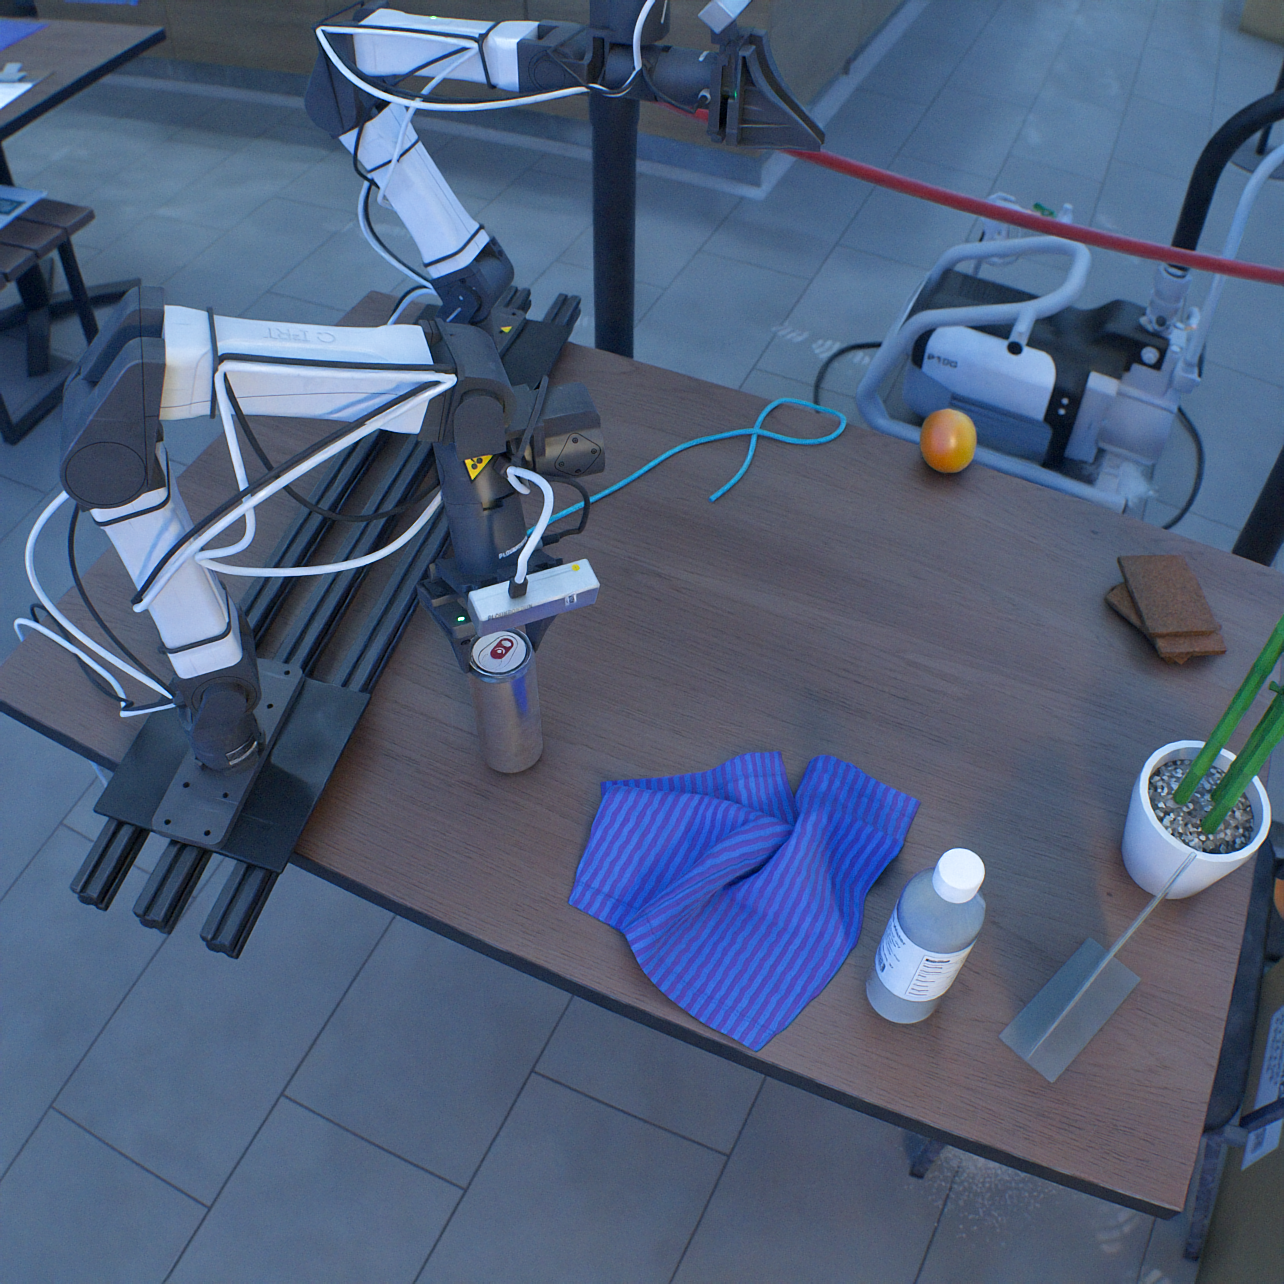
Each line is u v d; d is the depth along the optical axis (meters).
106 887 0.978
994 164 3.392
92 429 0.708
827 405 2.614
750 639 1.196
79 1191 1.512
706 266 2.960
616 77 1.050
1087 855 1.042
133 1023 1.686
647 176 3.259
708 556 1.266
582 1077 1.666
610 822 1.037
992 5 4.330
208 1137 1.581
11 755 1.988
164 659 1.167
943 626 1.211
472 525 0.887
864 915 1.005
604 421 1.402
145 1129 1.581
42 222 2.323
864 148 3.414
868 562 1.265
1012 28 4.171
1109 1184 0.850
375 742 1.110
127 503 0.760
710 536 1.285
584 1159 1.588
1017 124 3.590
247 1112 1.610
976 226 3.142
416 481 1.315
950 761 1.106
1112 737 1.125
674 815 1.039
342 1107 1.623
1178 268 2.073
